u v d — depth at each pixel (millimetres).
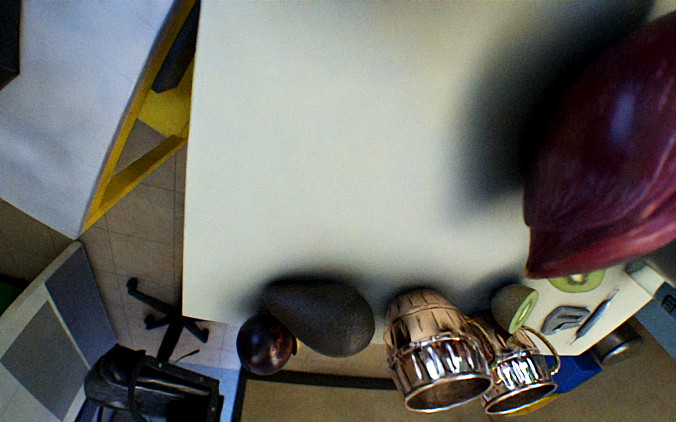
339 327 210
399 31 145
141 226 1121
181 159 958
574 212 131
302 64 152
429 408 232
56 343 1033
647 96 98
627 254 123
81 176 308
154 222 1113
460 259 256
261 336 231
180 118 666
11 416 735
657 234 108
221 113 166
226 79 154
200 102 161
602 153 112
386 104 168
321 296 227
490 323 287
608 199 114
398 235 233
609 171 111
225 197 201
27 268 1244
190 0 244
